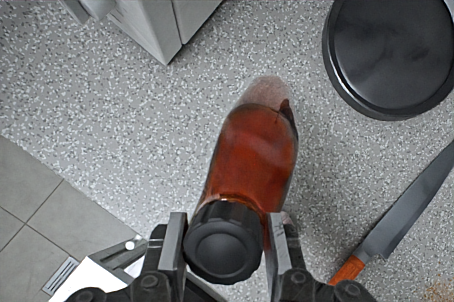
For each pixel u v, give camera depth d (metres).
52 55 0.379
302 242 0.433
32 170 1.206
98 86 0.388
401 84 0.427
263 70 0.416
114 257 0.617
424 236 0.459
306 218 0.433
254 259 0.134
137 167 0.398
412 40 0.427
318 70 0.426
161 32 0.321
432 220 0.460
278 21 0.416
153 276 0.117
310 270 0.437
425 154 0.454
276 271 0.130
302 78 0.424
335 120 0.433
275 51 0.417
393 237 0.441
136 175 0.398
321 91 0.428
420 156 0.453
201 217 0.132
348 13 0.413
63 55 0.381
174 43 0.361
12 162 1.195
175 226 0.142
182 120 0.403
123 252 0.676
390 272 0.454
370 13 0.417
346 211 0.441
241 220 0.129
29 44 0.376
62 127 0.384
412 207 0.445
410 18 0.425
